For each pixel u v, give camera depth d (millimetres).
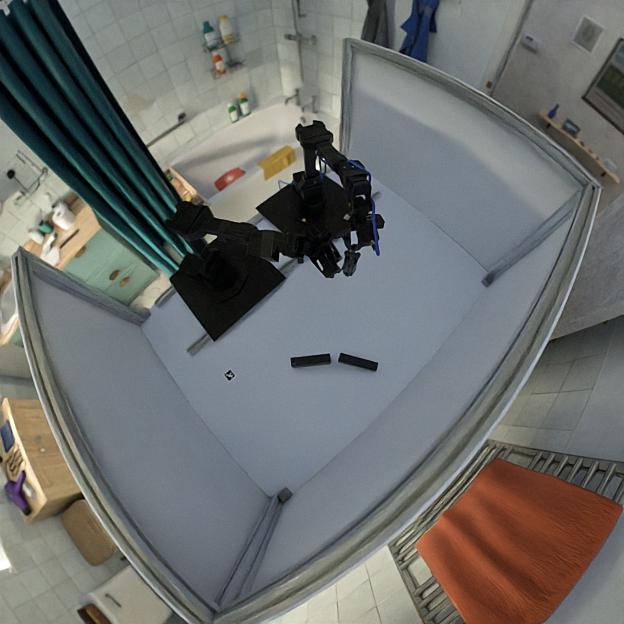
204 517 492
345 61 759
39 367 351
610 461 264
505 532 354
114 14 644
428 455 318
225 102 1651
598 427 404
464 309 1021
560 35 785
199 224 624
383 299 1050
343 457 798
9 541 533
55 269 588
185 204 647
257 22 1217
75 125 575
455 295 1041
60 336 503
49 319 494
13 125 394
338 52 1242
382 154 1079
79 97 514
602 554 175
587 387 534
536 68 1158
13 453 843
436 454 298
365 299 1053
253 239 583
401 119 852
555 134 1459
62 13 284
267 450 896
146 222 1279
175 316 1068
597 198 421
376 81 782
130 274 1707
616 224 609
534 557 249
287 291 1078
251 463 883
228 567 398
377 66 721
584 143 1281
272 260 602
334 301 1056
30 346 366
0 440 861
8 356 1221
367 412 924
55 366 385
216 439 904
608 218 694
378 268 1091
